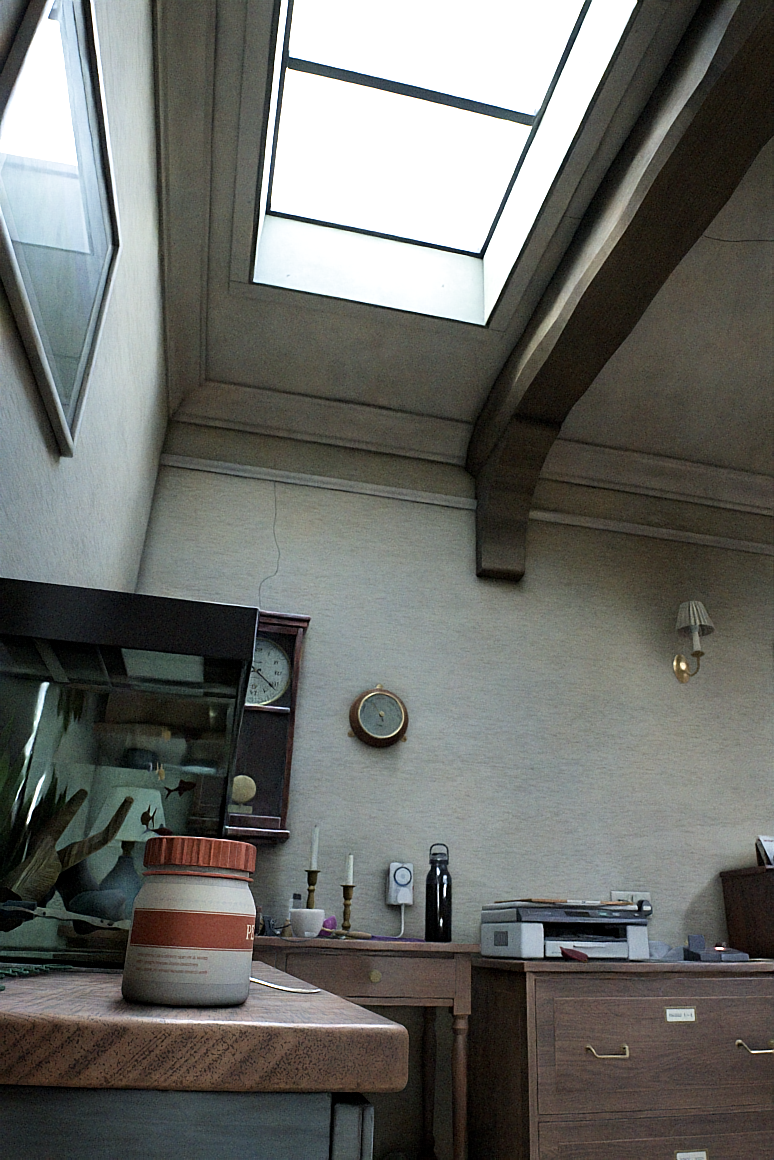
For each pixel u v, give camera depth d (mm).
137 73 1560
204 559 2747
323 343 2726
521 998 1953
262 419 3001
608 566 3128
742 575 3268
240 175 2103
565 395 2633
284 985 644
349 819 2495
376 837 2491
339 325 2643
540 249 2304
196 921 424
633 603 3083
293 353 2777
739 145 1758
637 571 3151
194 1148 339
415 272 2629
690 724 2919
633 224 1984
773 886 2413
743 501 3403
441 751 2657
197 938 421
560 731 2787
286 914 2337
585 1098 1854
